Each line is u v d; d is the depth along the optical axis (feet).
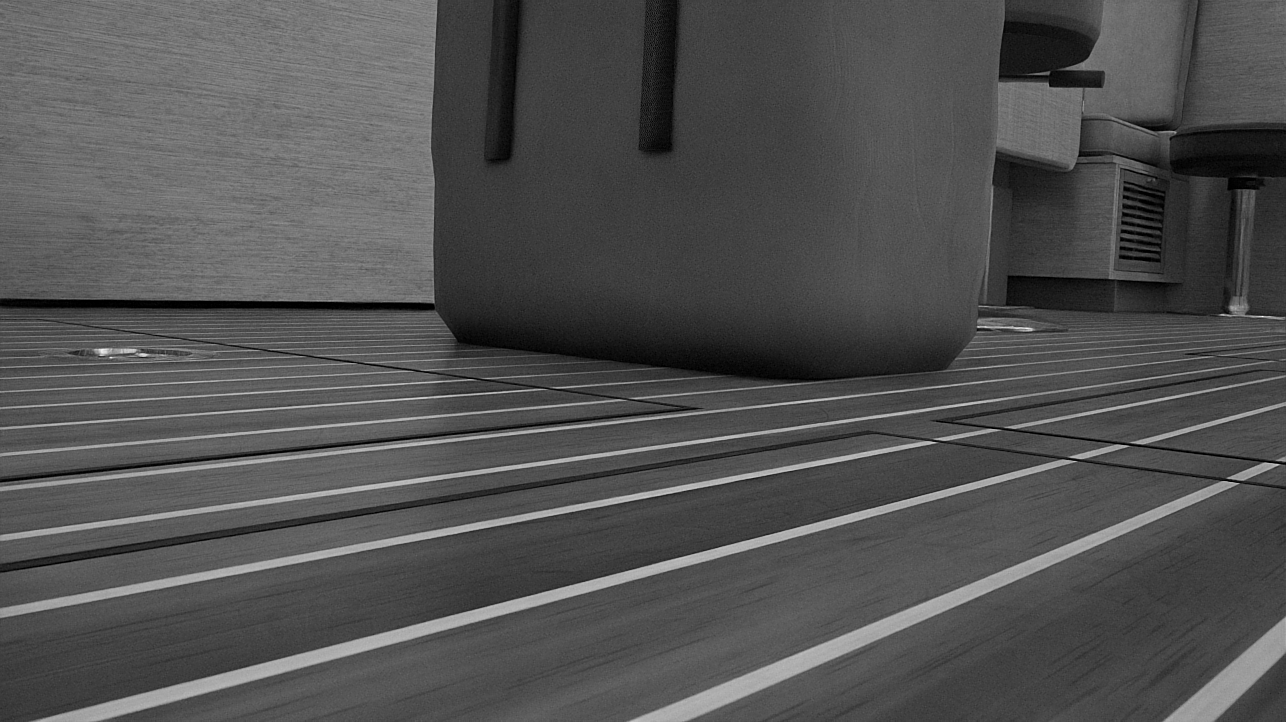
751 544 0.835
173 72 3.963
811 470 1.163
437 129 2.755
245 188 4.166
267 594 0.665
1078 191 9.168
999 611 0.687
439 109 2.741
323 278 4.396
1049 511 0.997
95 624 0.599
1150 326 6.096
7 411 1.361
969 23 2.369
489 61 2.612
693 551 0.808
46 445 1.137
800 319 2.096
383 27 4.478
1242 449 1.436
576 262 2.442
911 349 2.358
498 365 2.239
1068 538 0.893
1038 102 8.350
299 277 4.331
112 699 0.500
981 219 2.475
